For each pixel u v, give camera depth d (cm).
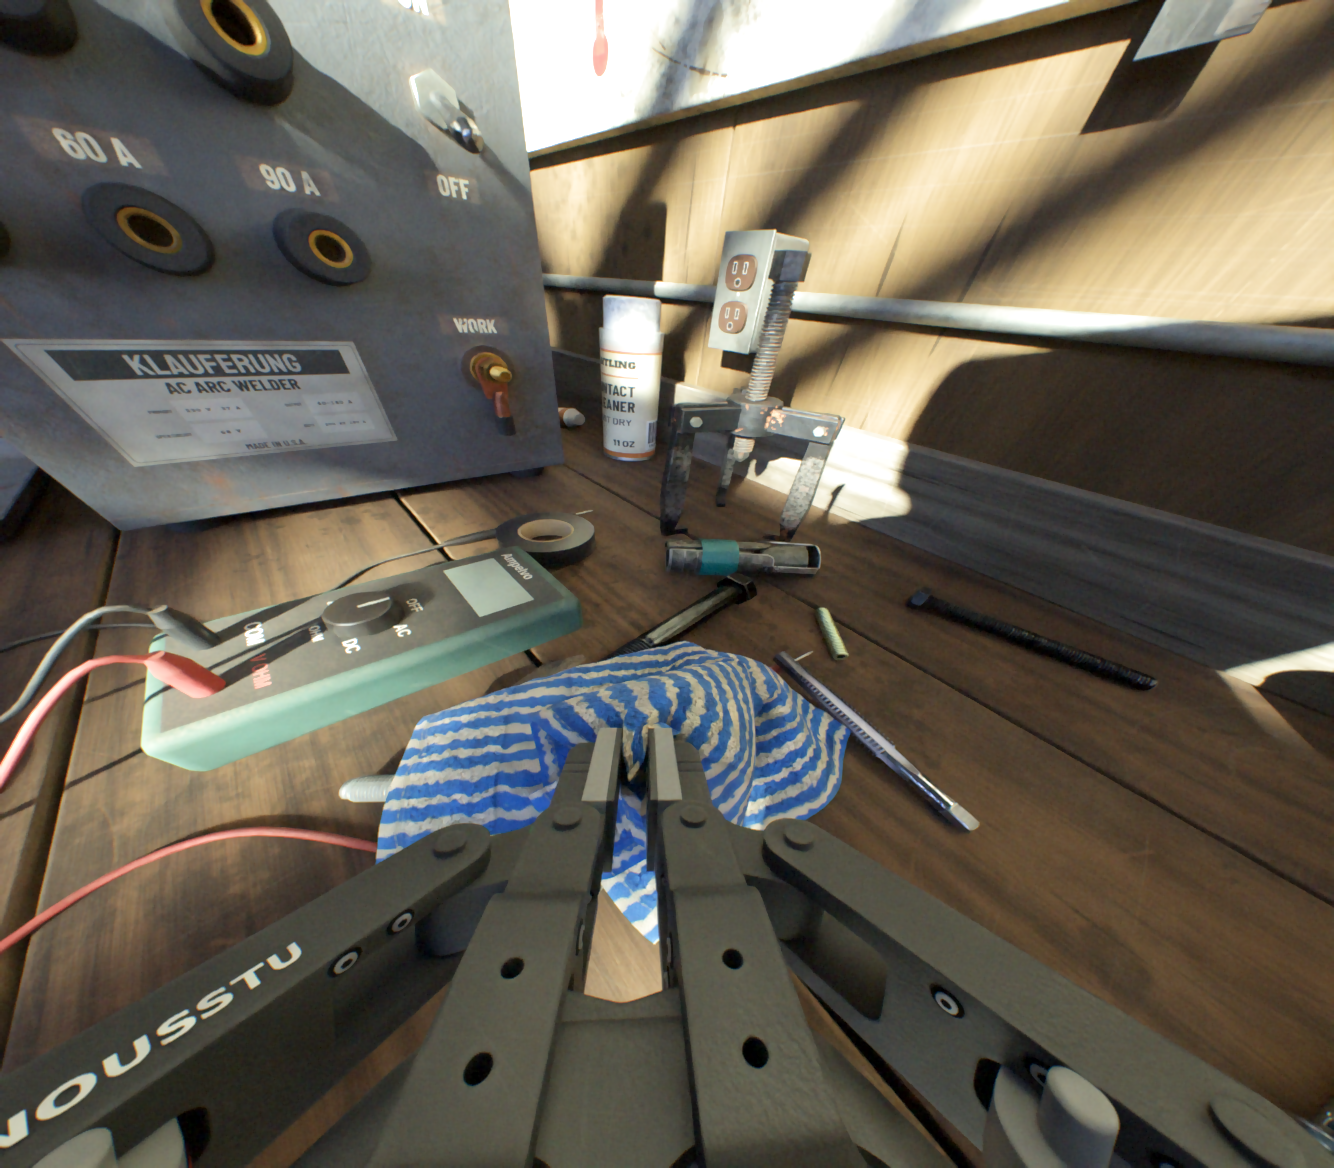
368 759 18.3
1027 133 24.1
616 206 48.2
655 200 44.1
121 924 13.3
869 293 33.7
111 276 21.3
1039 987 5.0
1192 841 18.0
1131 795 19.6
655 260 47.8
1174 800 19.5
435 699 21.1
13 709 17.0
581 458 51.7
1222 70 19.2
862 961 6.8
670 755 10.4
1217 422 24.0
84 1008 11.8
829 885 6.4
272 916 13.7
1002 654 27.2
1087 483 29.4
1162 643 28.6
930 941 5.6
